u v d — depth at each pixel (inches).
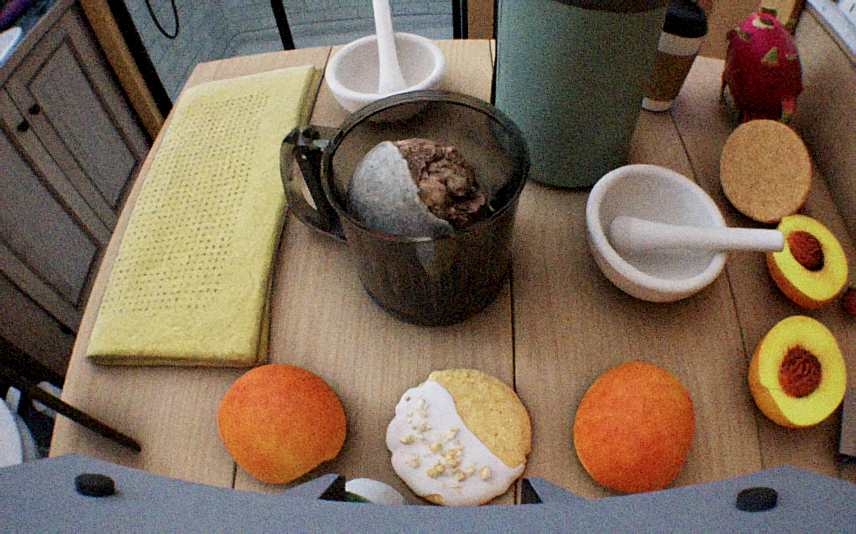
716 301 11.92
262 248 13.39
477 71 17.63
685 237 10.93
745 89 13.46
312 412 9.76
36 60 38.03
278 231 13.74
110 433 9.66
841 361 8.92
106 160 53.63
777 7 14.54
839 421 9.43
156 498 2.14
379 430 10.96
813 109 14.19
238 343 11.88
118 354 11.78
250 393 9.83
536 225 13.69
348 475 10.42
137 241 14.06
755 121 12.23
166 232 14.13
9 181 36.76
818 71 13.36
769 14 12.14
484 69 17.67
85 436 11.01
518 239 13.48
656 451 8.58
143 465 10.60
